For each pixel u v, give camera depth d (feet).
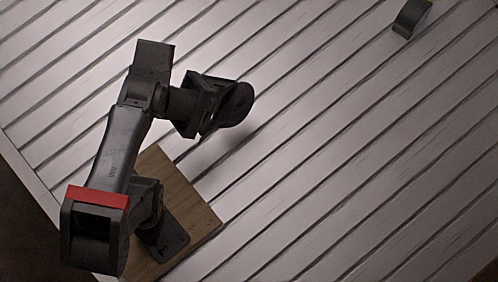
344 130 5.204
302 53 5.320
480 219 4.986
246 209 5.060
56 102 5.238
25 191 7.915
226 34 5.365
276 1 5.432
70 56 5.331
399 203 5.021
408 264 4.910
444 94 5.227
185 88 4.466
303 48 5.331
